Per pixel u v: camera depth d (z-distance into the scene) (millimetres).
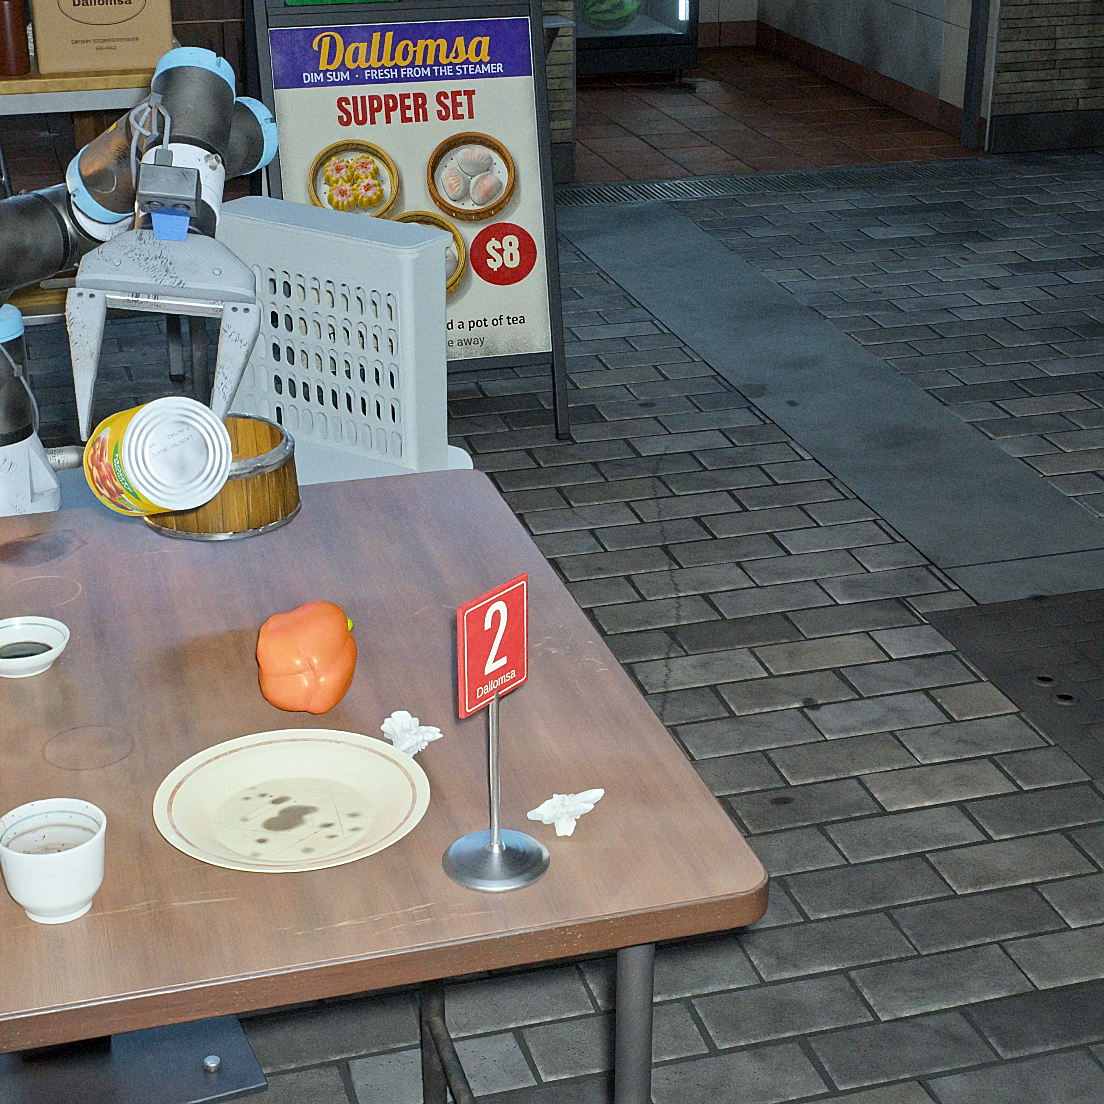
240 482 1600
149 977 1178
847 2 7351
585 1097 2235
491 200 3969
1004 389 4391
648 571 3520
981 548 3606
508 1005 2386
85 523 1791
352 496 1850
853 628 3312
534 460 4004
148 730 1447
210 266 1473
